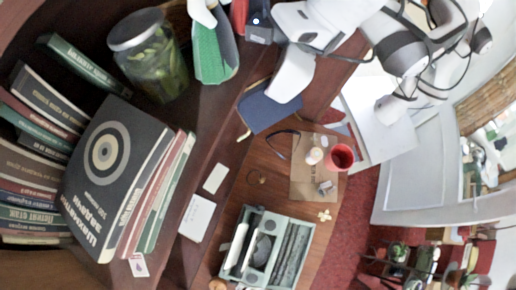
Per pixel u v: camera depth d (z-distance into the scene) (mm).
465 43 217
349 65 447
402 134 746
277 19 213
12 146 79
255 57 336
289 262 553
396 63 193
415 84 543
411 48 163
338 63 459
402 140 734
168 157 209
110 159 168
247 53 340
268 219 578
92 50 275
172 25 352
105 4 240
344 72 478
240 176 702
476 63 462
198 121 285
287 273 558
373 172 1482
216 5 197
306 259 591
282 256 583
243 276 483
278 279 524
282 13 204
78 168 161
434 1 159
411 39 158
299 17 205
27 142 107
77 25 203
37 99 110
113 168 165
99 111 189
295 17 204
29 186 110
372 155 703
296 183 692
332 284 1134
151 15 177
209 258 586
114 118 186
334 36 220
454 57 289
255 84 372
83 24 216
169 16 369
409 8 1484
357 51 393
